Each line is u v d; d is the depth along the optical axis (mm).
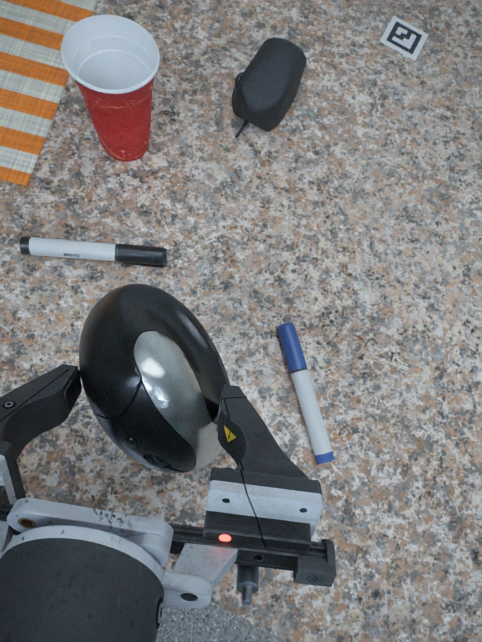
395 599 378
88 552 127
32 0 490
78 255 406
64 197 433
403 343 446
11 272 405
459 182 515
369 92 532
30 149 440
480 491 416
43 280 407
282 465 180
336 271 457
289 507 158
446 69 562
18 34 475
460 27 587
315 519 160
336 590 372
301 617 363
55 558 125
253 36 528
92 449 373
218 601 357
